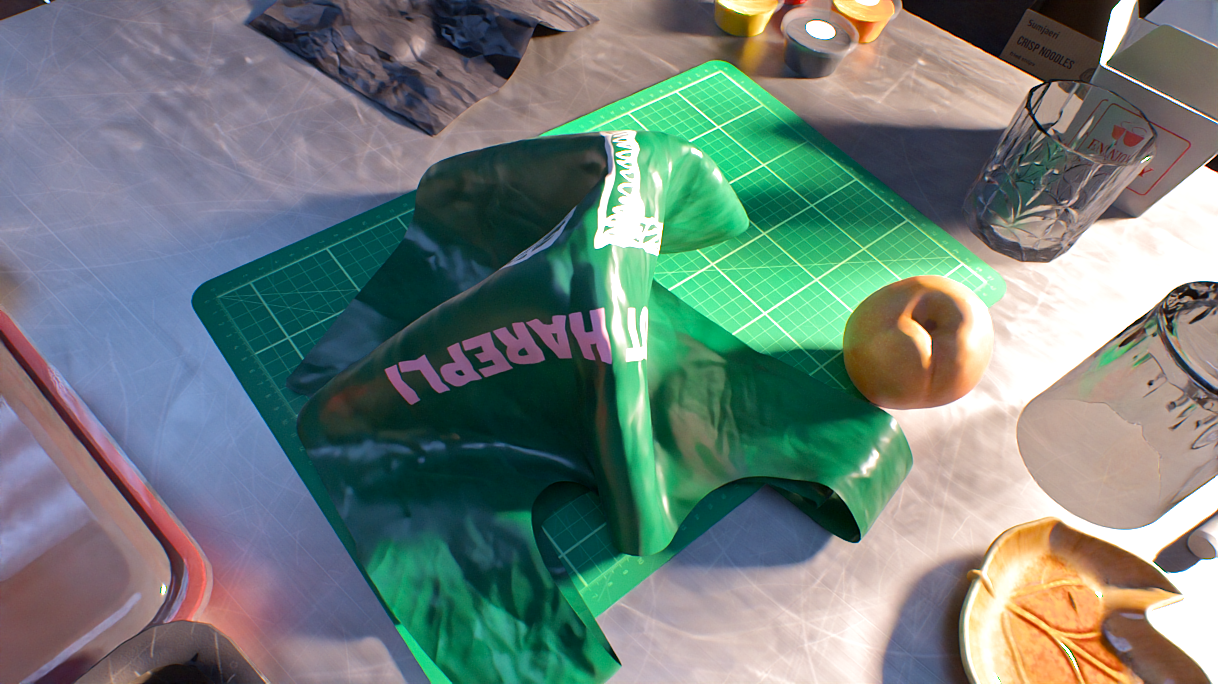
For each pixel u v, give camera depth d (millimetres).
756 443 426
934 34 718
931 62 692
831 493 419
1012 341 518
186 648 301
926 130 636
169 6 624
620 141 398
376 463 412
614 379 359
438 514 382
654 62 649
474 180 473
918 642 398
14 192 500
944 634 401
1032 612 405
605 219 366
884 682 385
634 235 380
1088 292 551
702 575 406
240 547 389
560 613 352
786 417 434
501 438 424
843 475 401
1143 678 391
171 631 303
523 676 345
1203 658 409
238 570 382
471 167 476
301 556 389
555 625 351
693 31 680
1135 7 572
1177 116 534
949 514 441
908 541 429
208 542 388
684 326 487
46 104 548
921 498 444
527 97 607
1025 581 414
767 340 492
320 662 363
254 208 514
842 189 580
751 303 508
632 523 374
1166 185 569
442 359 384
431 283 486
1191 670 386
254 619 370
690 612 394
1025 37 1887
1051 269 560
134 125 545
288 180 531
